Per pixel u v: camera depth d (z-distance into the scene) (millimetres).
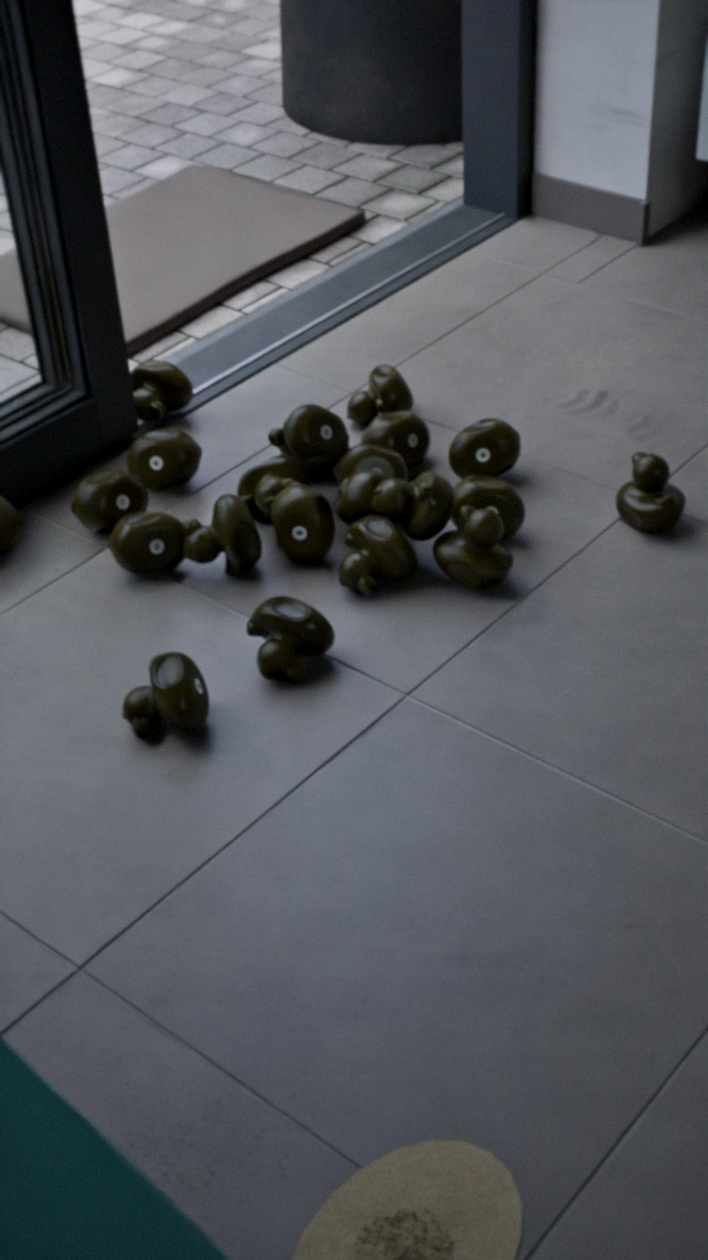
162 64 3275
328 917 1372
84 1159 318
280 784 1510
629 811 1458
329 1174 1170
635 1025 1265
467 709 1585
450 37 2728
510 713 1577
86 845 1457
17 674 1666
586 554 1790
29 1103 330
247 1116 1214
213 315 2326
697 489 1887
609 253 2429
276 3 3584
